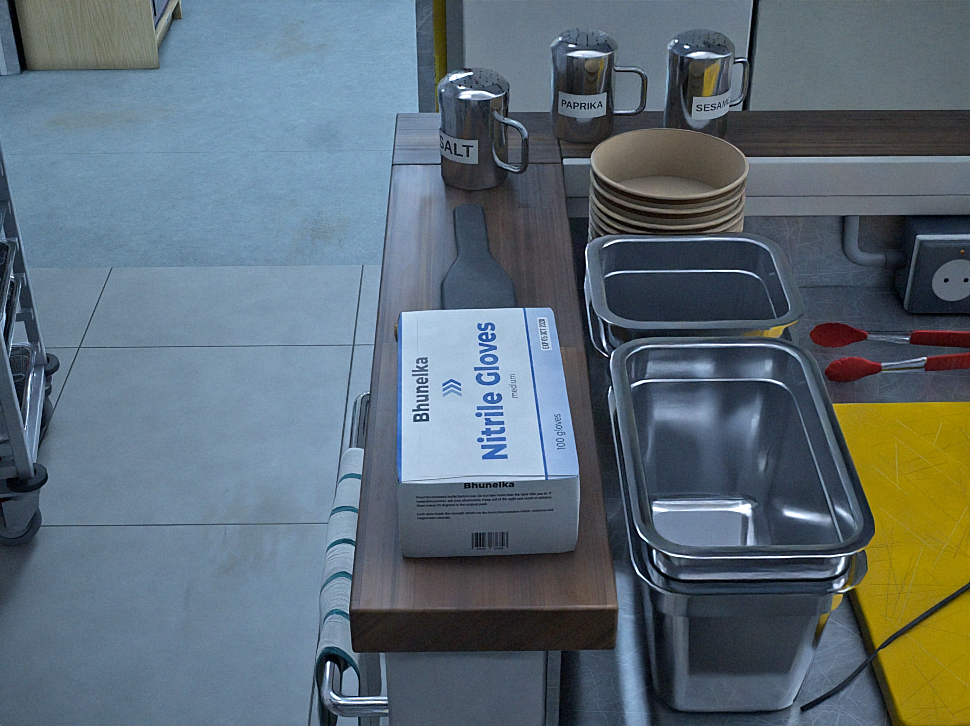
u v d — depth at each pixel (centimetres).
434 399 100.0
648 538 94.2
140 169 384.0
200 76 437.4
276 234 353.6
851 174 147.3
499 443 95.8
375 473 103.7
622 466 105.9
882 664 107.0
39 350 274.4
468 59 239.7
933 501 122.8
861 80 242.8
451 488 92.7
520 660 96.3
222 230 355.4
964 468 126.6
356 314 322.4
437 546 95.4
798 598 96.6
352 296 328.9
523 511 94.0
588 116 148.0
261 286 332.8
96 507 266.1
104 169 384.1
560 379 102.0
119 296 329.2
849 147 149.1
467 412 98.7
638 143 141.5
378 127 405.9
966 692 104.5
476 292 122.7
